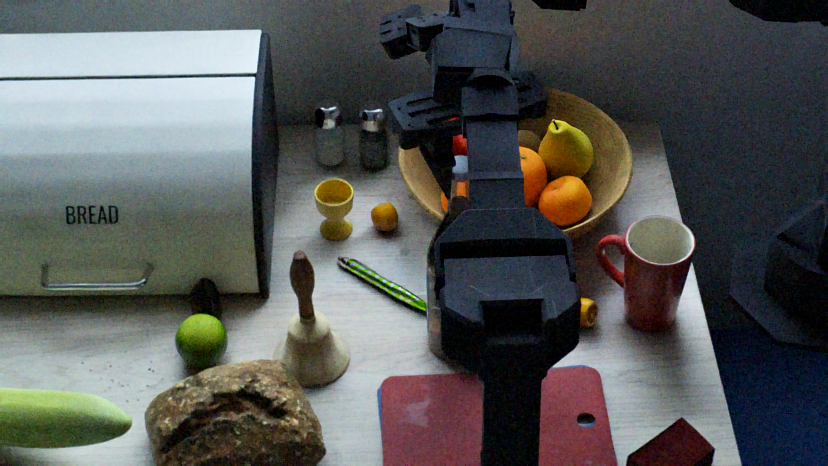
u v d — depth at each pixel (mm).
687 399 1382
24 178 1378
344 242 1533
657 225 1446
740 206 1907
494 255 966
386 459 1278
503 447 923
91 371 1337
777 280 1484
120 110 1428
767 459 1659
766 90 1787
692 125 1806
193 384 1250
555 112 1670
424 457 1284
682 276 1407
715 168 1857
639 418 1357
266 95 1501
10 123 1399
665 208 1626
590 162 1596
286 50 1651
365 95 1707
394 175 1635
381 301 1462
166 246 1403
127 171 1398
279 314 1432
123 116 1424
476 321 875
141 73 1468
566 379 1383
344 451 1290
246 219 1414
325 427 1312
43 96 1428
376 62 1679
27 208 1374
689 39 1720
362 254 1520
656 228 1448
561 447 1309
